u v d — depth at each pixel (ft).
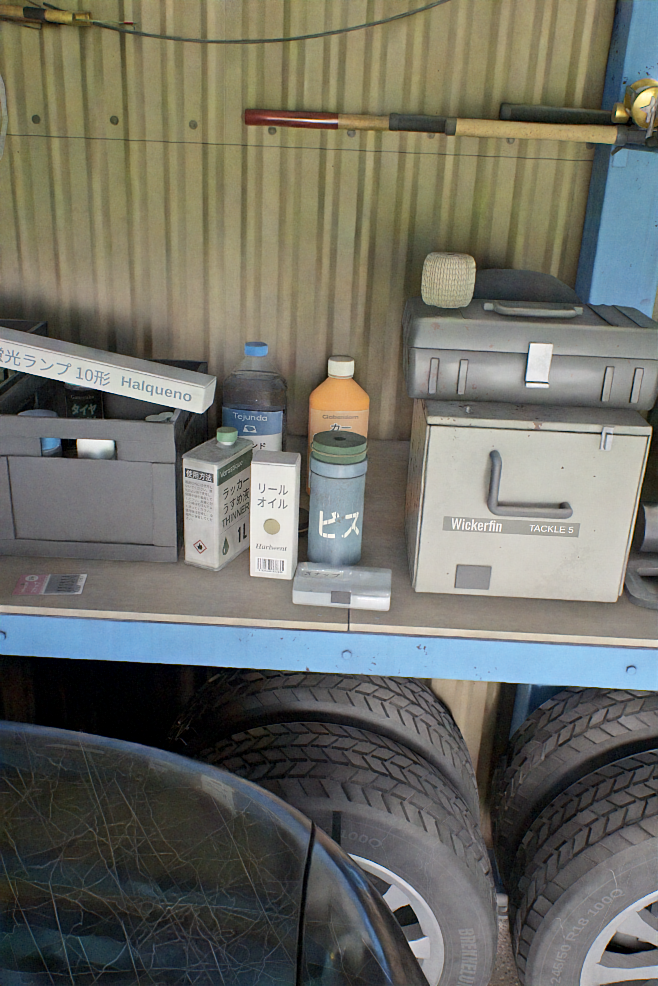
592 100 5.639
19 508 4.483
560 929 5.164
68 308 6.197
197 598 4.261
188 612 4.140
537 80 5.553
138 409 5.457
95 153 5.809
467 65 5.580
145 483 4.419
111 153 5.861
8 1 5.495
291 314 6.170
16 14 4.424
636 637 4.099
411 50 5.529
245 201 5.904
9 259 6.143
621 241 5.508
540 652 4.106
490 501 4.033
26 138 5.829
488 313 4.232
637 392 4.151
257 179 5.854
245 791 3.540
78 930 2.818
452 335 4.089
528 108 5.084
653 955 5.379
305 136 5.777
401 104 5.684
